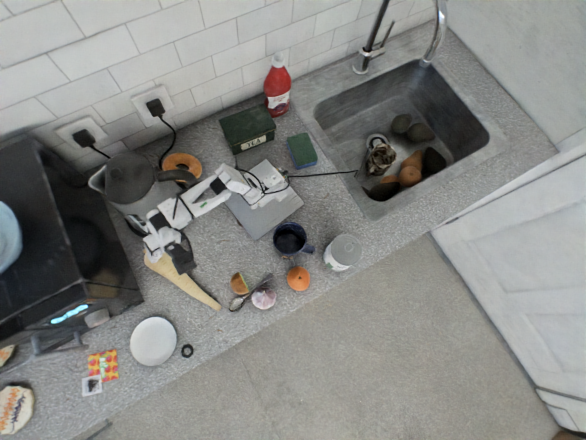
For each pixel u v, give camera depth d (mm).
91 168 879
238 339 756
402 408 1523
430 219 862
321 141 923
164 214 565
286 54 874
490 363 1595
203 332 759
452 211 871
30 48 534
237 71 837
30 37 519
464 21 1031
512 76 976
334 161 904
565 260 1118
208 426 1478
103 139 806
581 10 747
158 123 858
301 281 753
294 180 887
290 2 724
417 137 1082
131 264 804
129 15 569
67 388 714
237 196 854
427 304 1677
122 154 656
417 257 1754
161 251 629
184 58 714
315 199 871
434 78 1041
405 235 847
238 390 1529
